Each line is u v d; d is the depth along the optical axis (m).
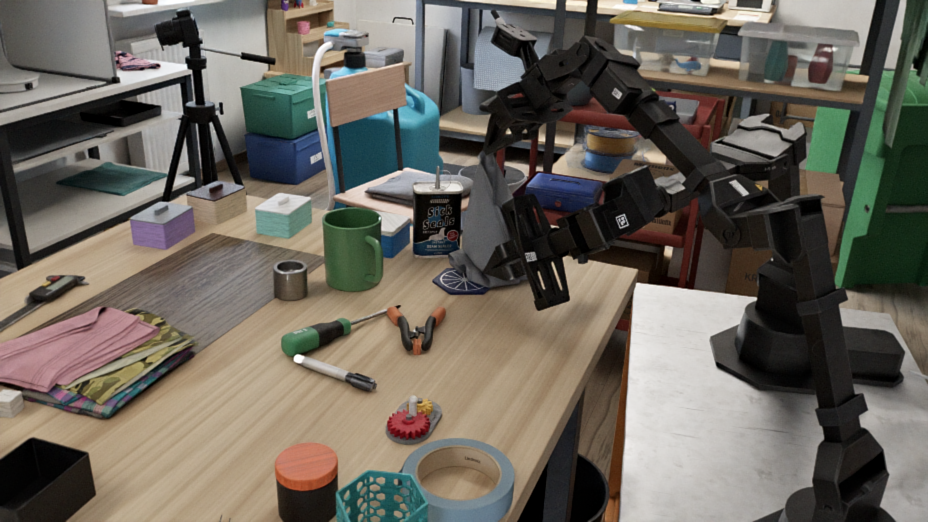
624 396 1.725
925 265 3.368
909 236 3.336
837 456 0.870
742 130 1.176
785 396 1.302
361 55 3.557
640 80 1.007
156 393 0.912
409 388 0.941
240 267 1.211
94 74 2.888
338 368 0.949
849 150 2.959
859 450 0.885
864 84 2.709
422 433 0.854
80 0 2.790
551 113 1.120
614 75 0.977
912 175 3.221
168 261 1.219
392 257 1.263
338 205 3.656
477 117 4.964
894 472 1.139
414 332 1.038
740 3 4.154
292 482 0.710
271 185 4.203
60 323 0.989
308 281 1.179
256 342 1.020
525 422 0.890
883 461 0.918
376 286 1.174
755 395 1.301
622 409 1.738
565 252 1.060
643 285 1.648
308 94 4.158
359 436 0.856
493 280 1.169
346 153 3.537
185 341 0.968
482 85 4.932
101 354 0.920
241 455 0.820
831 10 4.373
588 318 1.112
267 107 4.097
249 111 4.150
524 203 1.088
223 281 1.167
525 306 1.136
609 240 0.990
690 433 1.202
